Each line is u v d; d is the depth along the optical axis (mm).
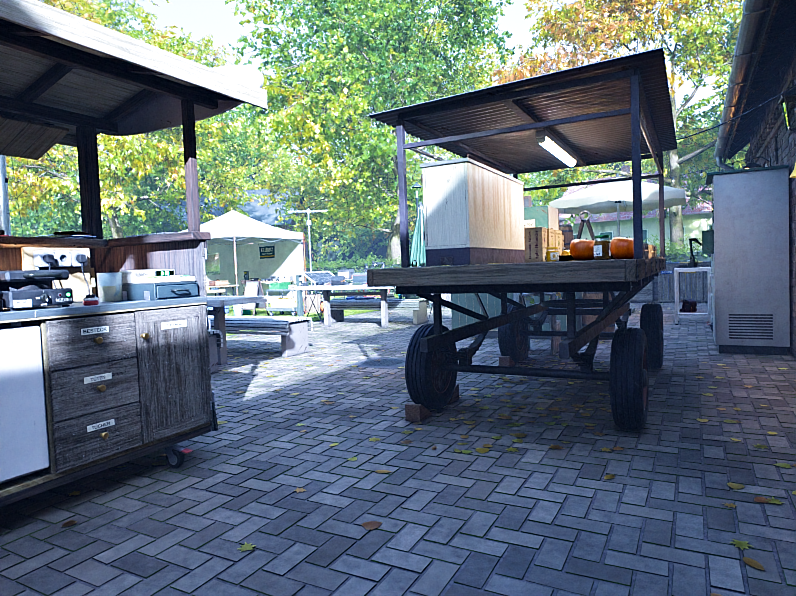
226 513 2326
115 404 2537
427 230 3640
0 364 2135
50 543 2115
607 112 3023
